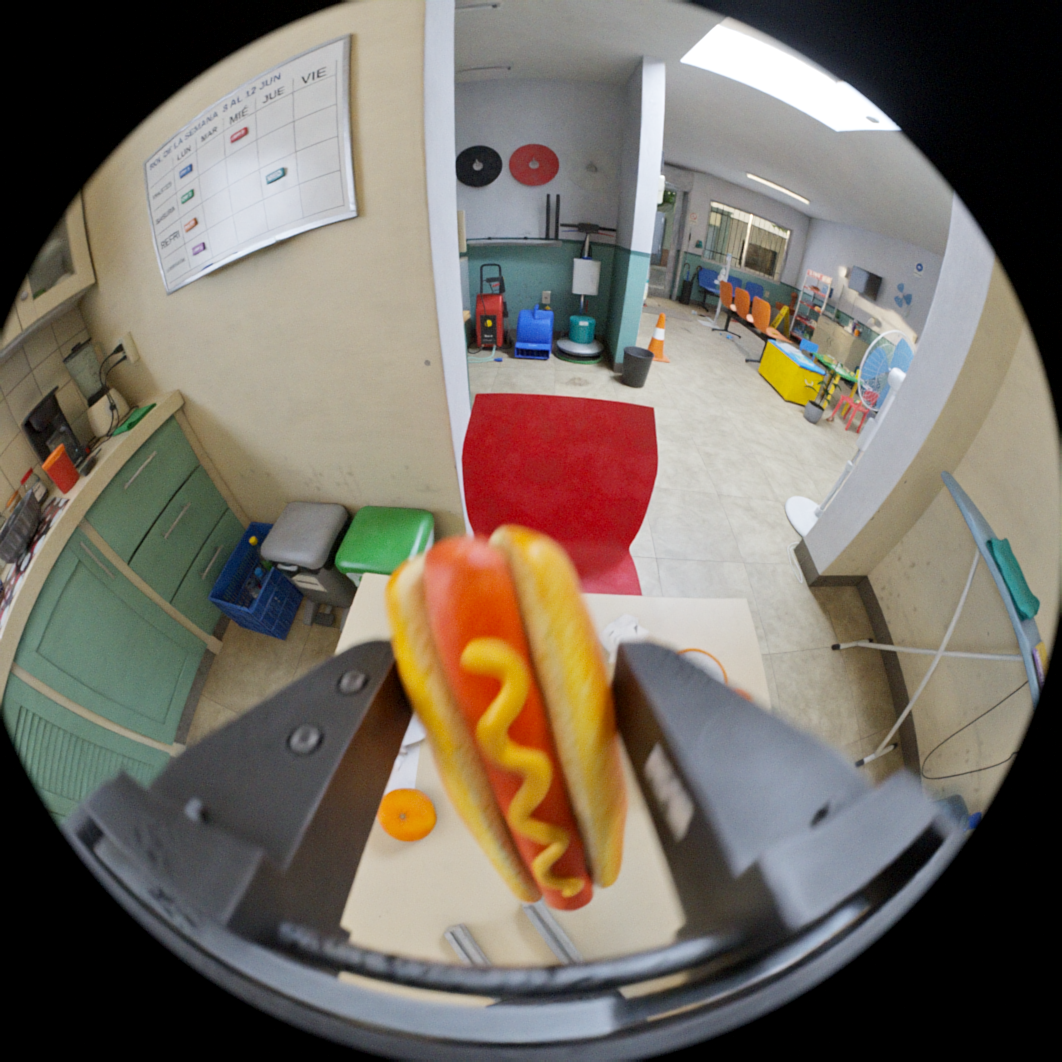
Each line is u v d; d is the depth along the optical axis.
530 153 1.779
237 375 0.748
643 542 1.479
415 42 0.163
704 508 1.624
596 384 2.497
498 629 0.065
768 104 0.690
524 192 2.090
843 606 1.195
